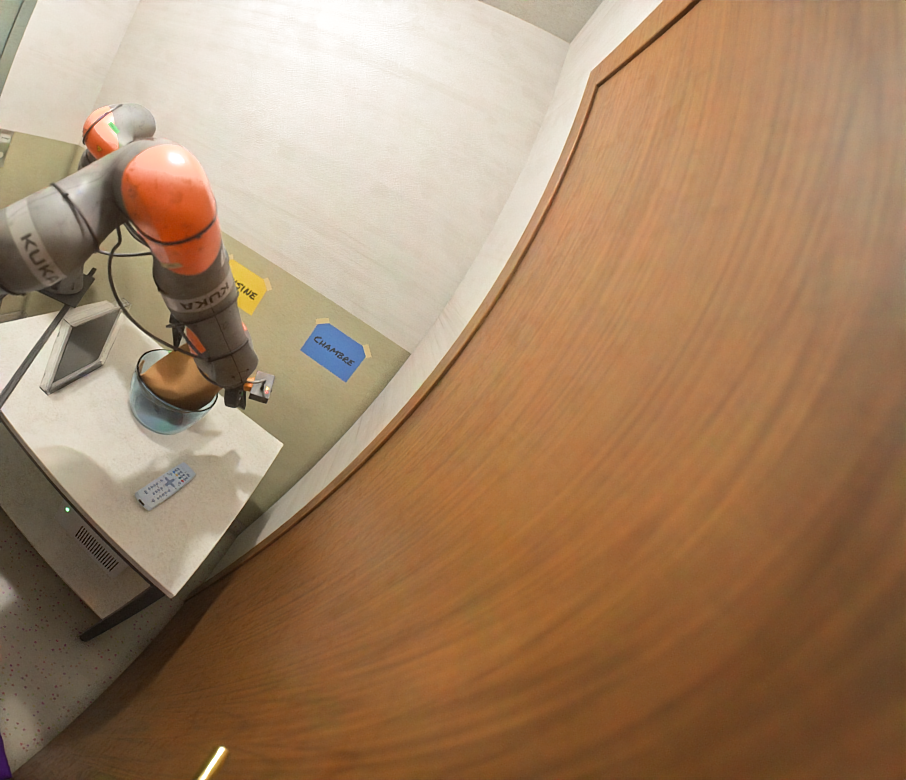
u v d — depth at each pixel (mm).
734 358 67
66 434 852
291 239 1305
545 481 201
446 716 93
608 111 359
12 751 402
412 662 166
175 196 454
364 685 180
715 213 111
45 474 763
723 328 83
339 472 913
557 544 140
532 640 95
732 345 72
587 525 126
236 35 1364
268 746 172
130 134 950
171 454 933
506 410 345
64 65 1552
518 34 789
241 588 743
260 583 670
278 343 1349
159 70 1581
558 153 585
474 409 432
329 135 1202
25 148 1654
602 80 394
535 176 701
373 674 186
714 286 100
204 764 148
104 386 1074
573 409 221
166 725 320
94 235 513
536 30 749
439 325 957
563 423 224
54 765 323
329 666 243
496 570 179
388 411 904
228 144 1421
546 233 488
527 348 379
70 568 900
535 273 468
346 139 1171
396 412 831
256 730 208
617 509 109
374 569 356
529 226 572
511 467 263
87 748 352
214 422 1124
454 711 92
